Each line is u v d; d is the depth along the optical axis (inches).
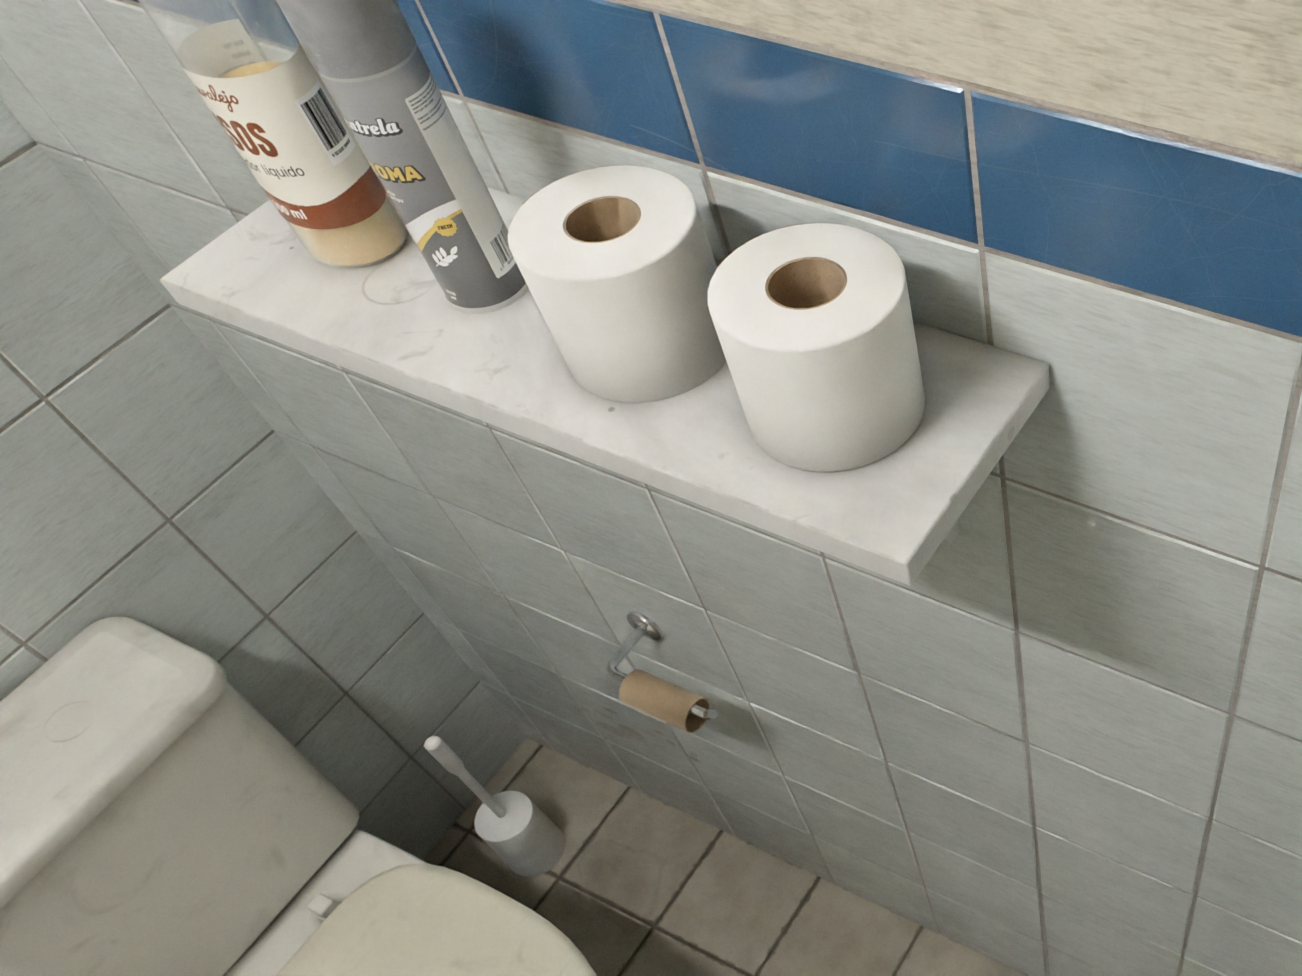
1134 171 23.40
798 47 24.87
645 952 74.89
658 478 27.52
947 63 23.68
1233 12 20.23
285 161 28.87
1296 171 21.85
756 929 75.50
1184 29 20.86
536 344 29.77
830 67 24.82
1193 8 20.49
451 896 58.76
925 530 25.86
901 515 26.13
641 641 57.64
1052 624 38.56
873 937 74.92
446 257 29.07
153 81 37.61
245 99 27.51
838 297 24.67
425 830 78.15
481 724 79.31
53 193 46.01
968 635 41.78
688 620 52.72
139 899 52.26
